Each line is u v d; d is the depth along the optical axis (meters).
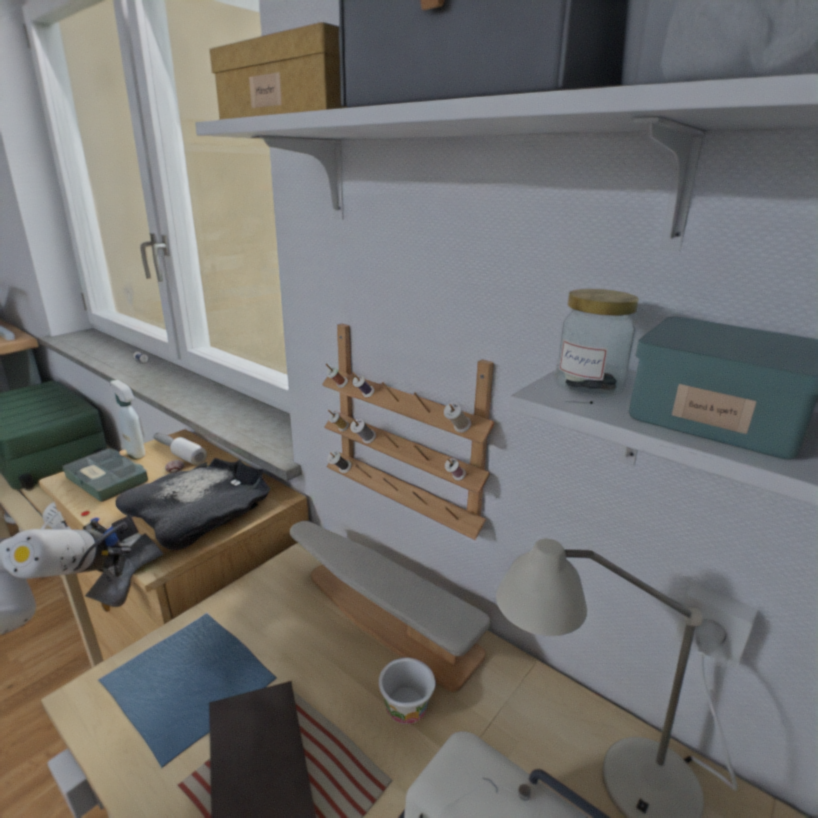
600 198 0.697
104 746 0.836
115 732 0.858
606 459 0.806
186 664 0.982
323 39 0.654
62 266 2.313
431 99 0.585
